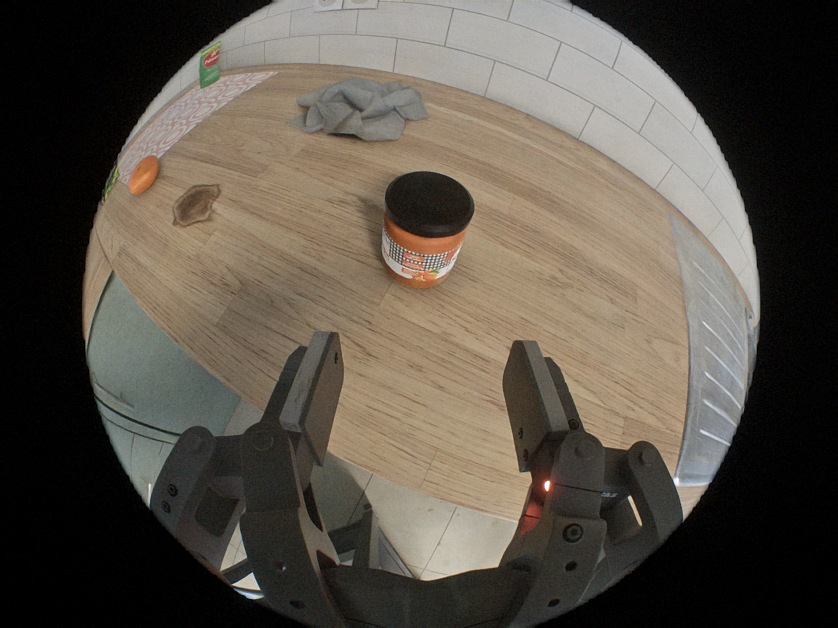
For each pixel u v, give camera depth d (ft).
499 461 0.682
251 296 0.790
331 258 0.881
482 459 0.681
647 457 0.166
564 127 1.528
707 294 1.160
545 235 1.054
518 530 0.191
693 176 1.197
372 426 0.687
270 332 0.752
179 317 0.719
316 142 1.145
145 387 1.414
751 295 1.300
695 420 0.774
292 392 0.229
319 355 0.268
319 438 0.240
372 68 1.646
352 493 3.011
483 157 1.228
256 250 0.860
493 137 1.335
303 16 1.241
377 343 0.784
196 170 1.012
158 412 1.594
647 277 1.067
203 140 1.127
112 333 1.004
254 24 1.229
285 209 0.948
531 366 0.269
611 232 1.148
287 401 0.220
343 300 0.826
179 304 0.737
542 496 0.207
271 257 0.856
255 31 1.334
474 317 0.857
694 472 0.659
